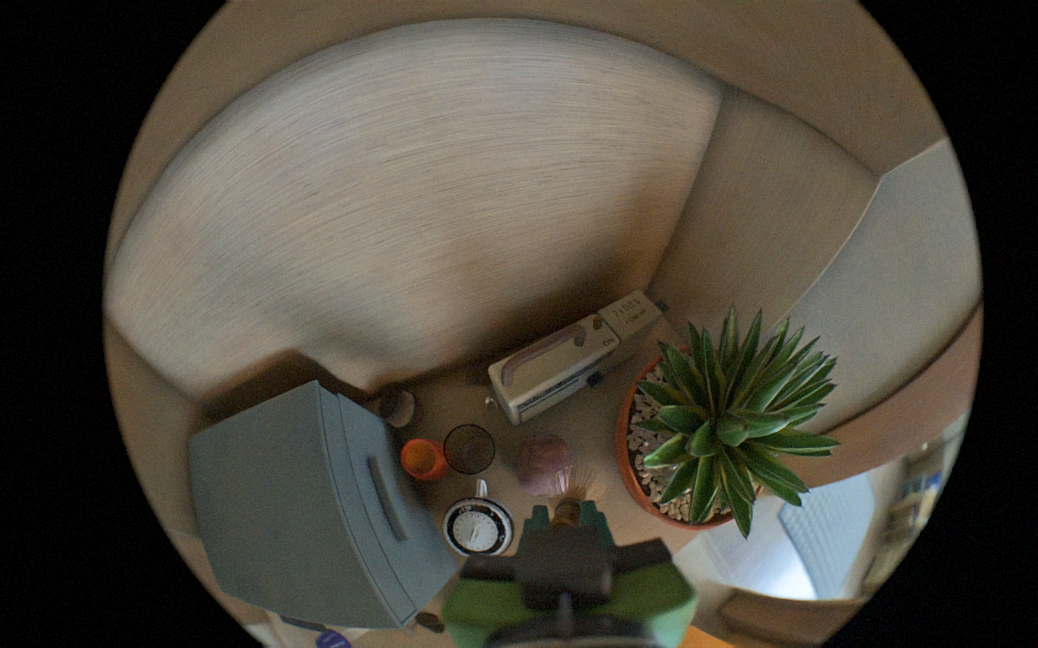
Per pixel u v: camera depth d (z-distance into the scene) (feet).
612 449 1.197
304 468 0.436
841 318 0.657
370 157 0.474
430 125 0.495
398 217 0.642
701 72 0.603
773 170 0.704
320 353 0.814
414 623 0.441
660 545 0.242
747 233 0.965
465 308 1.082
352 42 0.227
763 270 0.943
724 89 0.693
